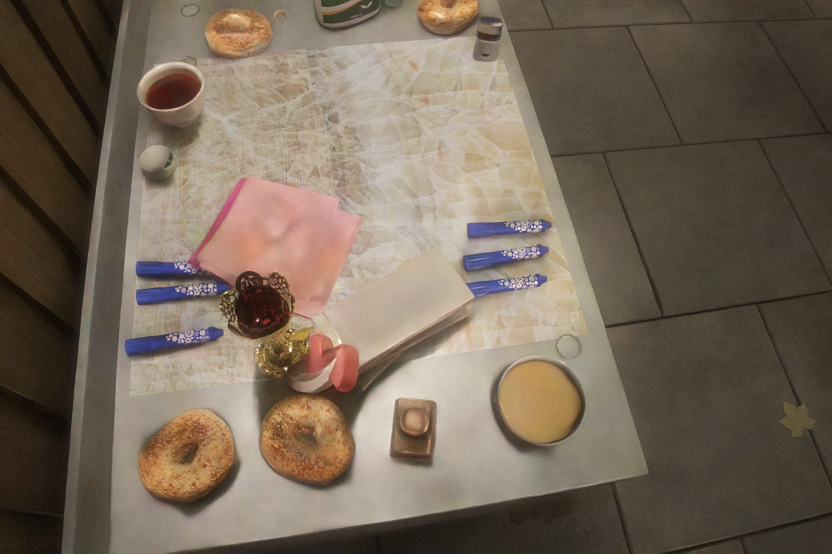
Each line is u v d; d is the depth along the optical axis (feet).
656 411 4.958
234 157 2.470
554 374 2.022
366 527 3.330
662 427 4.895
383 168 2.482
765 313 5.451
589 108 6.536
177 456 1.829
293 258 2.231
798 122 6.653
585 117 6.469
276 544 3.635
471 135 2.592
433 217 2.382
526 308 2.217
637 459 1.975
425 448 1.883
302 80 2.694
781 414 4.995
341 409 2.005
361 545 4.353
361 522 1.839
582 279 2.290
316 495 1.869
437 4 2.850
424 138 2.570
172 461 1.815
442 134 2.586
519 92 2.733
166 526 1.796
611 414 2.045
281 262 2.220
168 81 2.471
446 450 1.960
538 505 4.555
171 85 2.461
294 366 1.922
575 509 4.554
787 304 5.510
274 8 2.920
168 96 2.431
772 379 5.144
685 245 5.756
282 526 1.819
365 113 2.619
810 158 6.404
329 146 2.522
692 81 6.850
